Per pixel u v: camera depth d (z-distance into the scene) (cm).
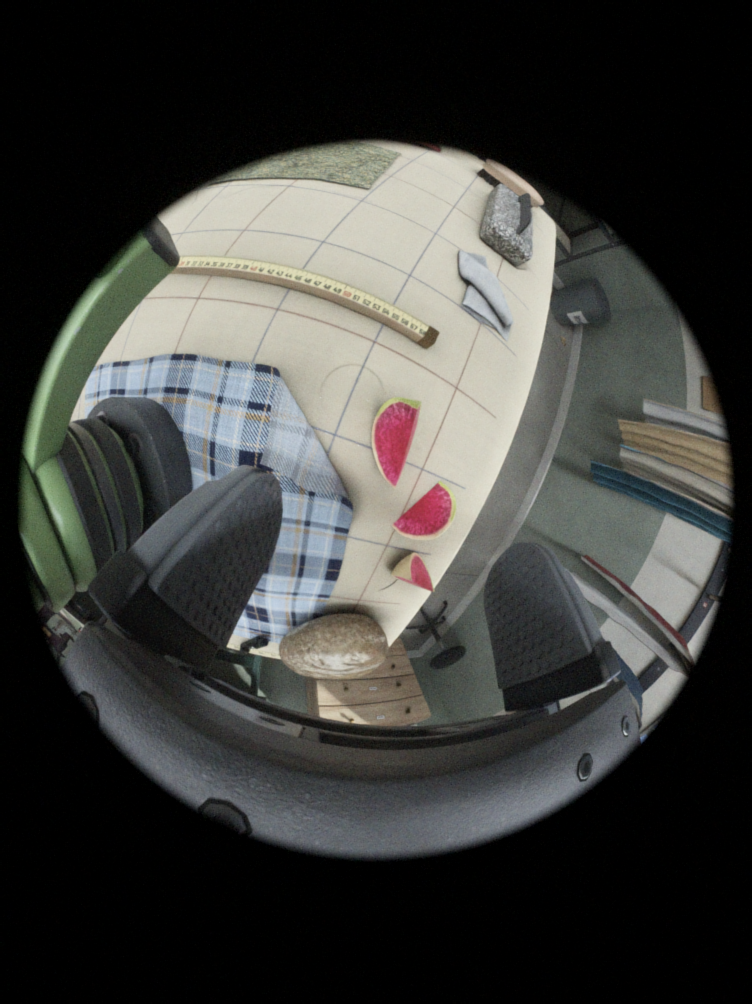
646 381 45.5
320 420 17.9
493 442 23.0
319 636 21.4
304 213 7.0
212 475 16.8
